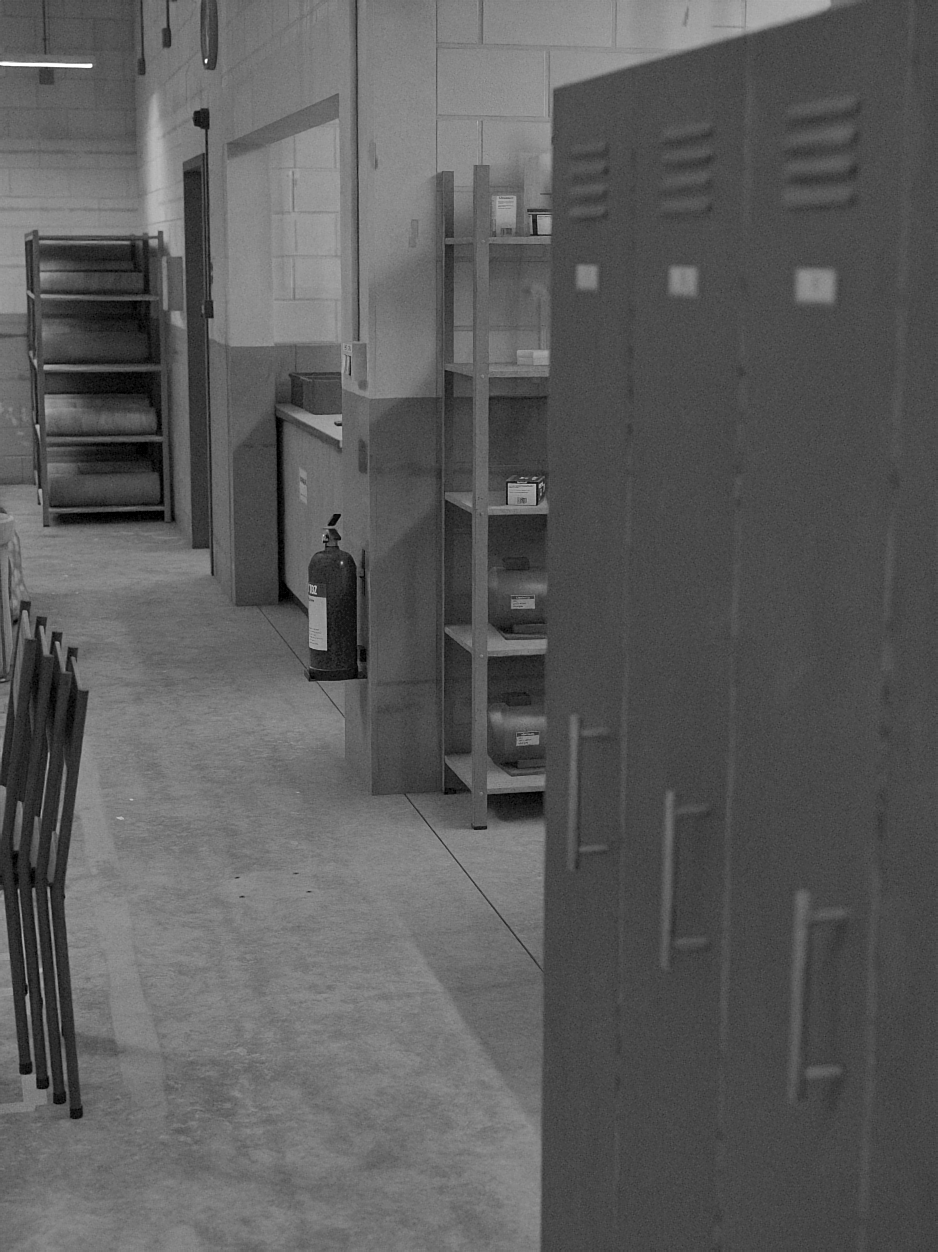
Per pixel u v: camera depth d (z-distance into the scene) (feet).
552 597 7.489
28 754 13.099
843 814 4.971
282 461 30.042
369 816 18.821
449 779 19.683
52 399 40.342
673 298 6.040
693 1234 6.213
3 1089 12.655
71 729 12.109
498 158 18.708
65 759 12.328
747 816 5.615
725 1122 5.891
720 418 5.693
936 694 4.451
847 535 4.880
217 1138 11.961
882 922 4.775
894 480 4.620
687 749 6.083
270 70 24.194
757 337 5.396
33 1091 12.622
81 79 44.563
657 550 6.282
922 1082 4.599
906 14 4.458
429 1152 11.781
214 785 19.906
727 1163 5.889
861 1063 4.927
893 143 4.547
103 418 39.085
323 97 20.593
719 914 5.868
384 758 19.507
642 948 6.597
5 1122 12.175
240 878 16.943
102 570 33.405
